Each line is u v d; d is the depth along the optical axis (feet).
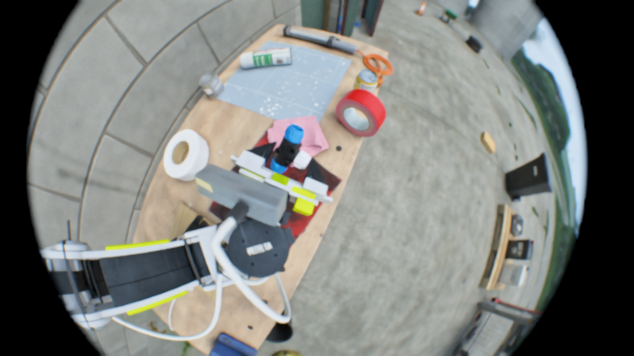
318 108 1.547
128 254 0.253
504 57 10.847
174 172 1.184
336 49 1.869
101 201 0.681
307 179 0.903
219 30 1.343
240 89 1.652
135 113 0.915
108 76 0.478
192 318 0.891
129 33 0.451
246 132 1.482
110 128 0.687
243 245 0.426
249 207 0.404
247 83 1.678
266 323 0.949
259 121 1.516
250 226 0.460
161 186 1.322
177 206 1.264
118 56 0.479
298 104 1.565
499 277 2.242
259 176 0.861
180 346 2.061
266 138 1.456
